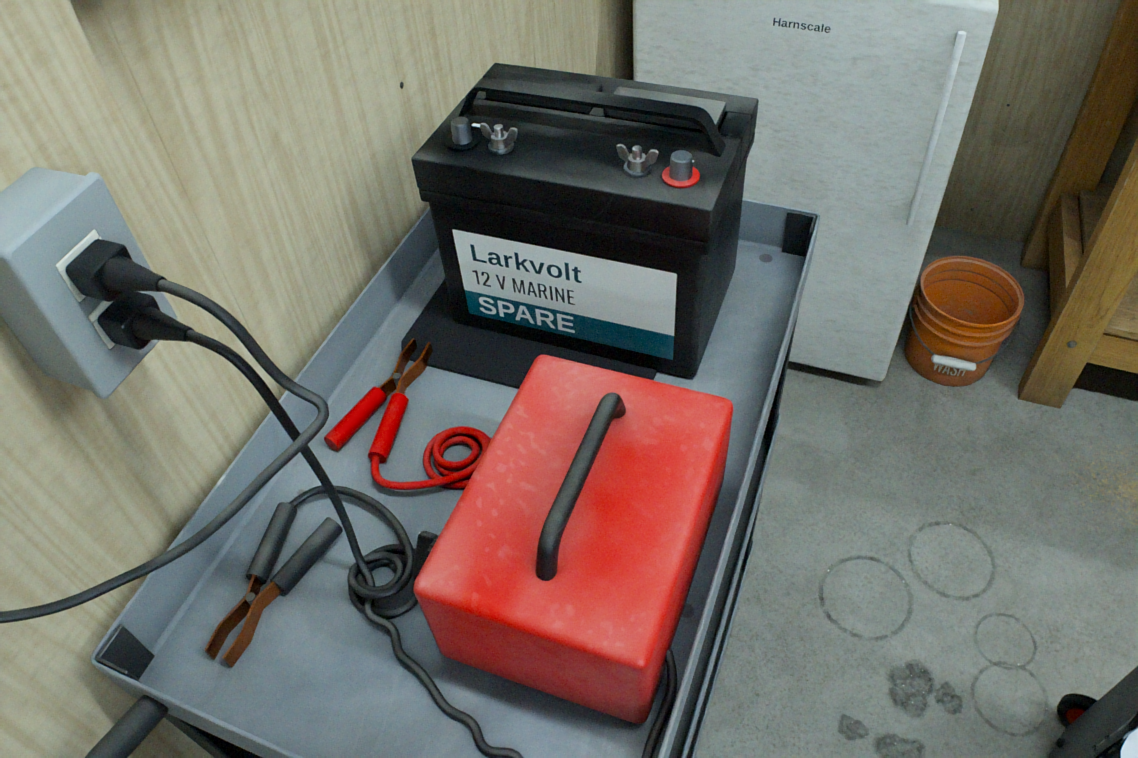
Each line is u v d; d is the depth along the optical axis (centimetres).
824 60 126.5
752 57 130.4
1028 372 167.8
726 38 129.7
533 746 56.4
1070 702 122.1
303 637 62.6
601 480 56.9
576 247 70.5
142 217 55.6
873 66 124.3
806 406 173.8
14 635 52.6
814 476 162.1
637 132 70.0
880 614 142.1
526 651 52.9
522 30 106.1
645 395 61.8
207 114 59.0
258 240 67.8
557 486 56.8
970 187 199.5
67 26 46.4
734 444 72.6
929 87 123.4
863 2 117.9
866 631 140.3
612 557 53.0
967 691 132.0
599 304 74.5
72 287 44.9
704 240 64.7
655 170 66.1
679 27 131.1
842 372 173.3
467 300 80.7
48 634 55.4
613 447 58.8
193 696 59.8
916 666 135.5
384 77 79.4
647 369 78.4
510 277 76.1
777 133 138.7
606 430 56.4
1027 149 187.1
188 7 54.7
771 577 148.2
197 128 58.4
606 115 71.8
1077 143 171.9
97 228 45.6
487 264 76.0
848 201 143.2
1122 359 155.3
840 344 167.7
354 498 71.0
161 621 62.6
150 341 51.6
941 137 128.4
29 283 42.2
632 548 53.3
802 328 168.3
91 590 46.1
